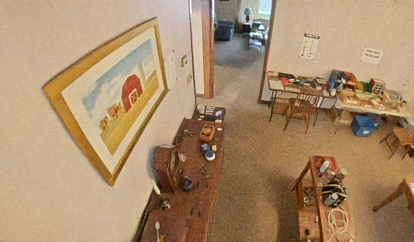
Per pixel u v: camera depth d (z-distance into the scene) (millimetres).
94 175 714
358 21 2253
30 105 398
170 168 1227
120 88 832
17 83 347
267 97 3614
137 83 984
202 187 1460
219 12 7139
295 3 2367
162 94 1325
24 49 349
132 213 1062
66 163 554
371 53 2509
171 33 1401
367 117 2979
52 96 448
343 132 3054
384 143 2775
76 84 556
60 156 526
